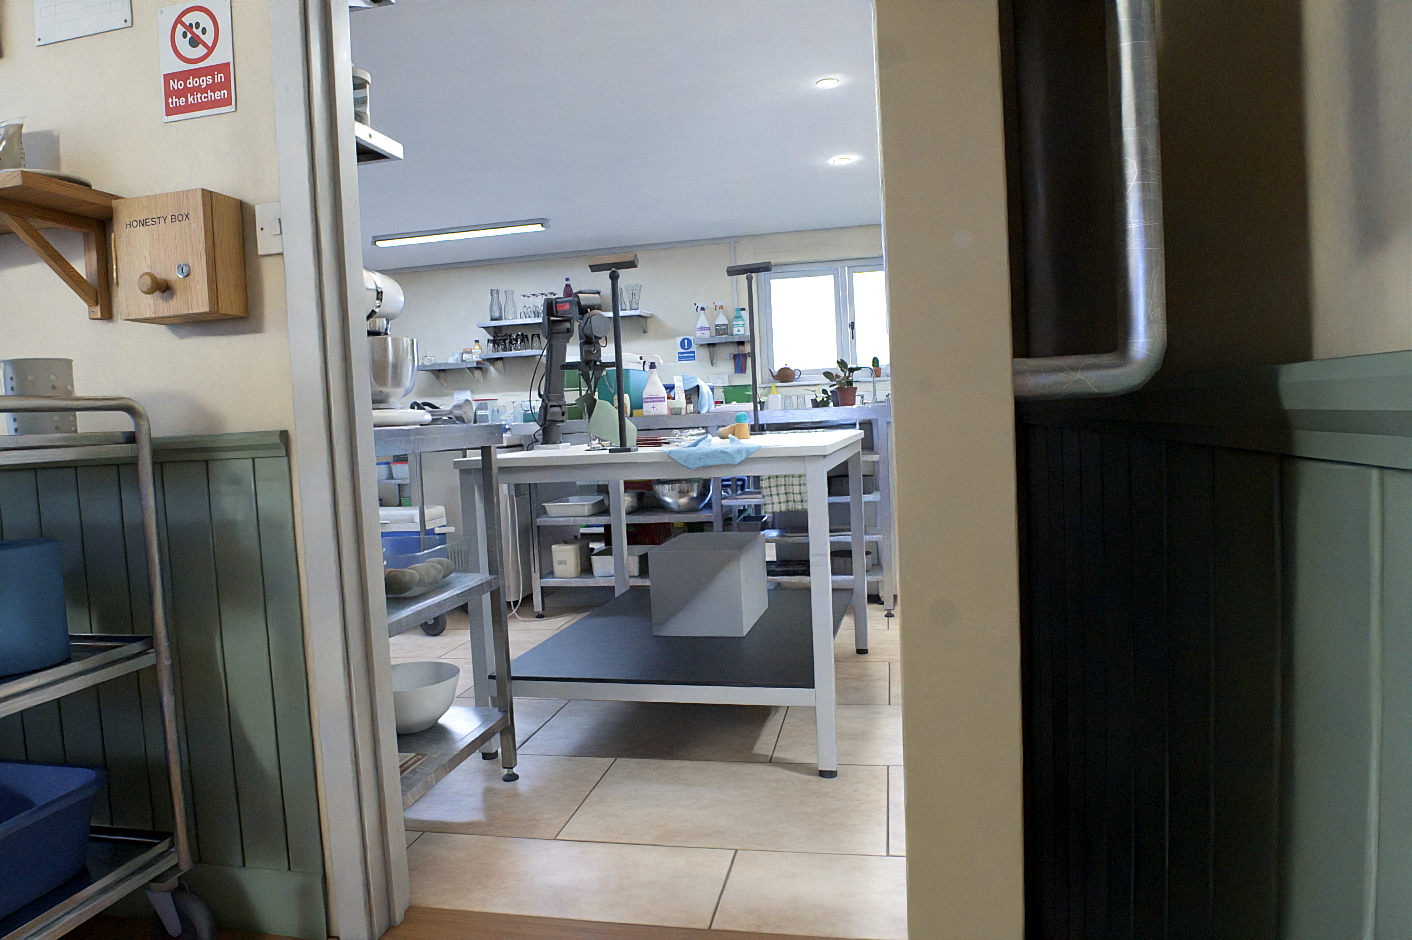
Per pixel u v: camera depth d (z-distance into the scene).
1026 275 1.247
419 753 1.969
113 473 1.601
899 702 2.722
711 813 2.023
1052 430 1.059
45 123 1.591
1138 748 0.718
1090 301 0.867
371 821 1.566
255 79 1.496
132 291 1.464
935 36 0.322
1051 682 1.122
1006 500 0.328
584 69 3.373
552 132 4.098
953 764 0.339
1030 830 1.320
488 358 7.008
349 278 1.545
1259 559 0.467
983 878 0.339
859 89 3.731
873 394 6.553
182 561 1.582
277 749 1.571
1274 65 0.436
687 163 4.725
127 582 1.612
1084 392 0.365
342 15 1.561
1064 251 0.980
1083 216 0.879
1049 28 0.996
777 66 3.440
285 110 1.473
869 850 1.813
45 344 1.622
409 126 3.899
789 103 3.867
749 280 3.288
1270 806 0.459
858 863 1.761
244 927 1.602
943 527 0.334
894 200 0.330
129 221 1.456
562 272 7.049
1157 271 0.353
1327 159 0.389
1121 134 0.354
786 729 2.540
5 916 1.288
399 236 6.027
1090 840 0.910
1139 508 0.696
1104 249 0.802
